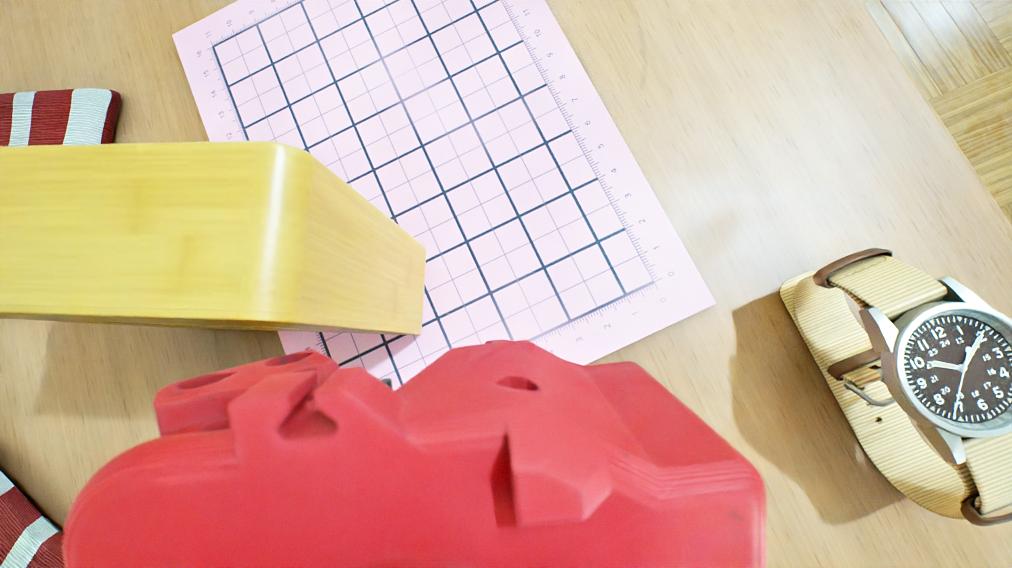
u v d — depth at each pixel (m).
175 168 0.088
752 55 0.187
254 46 0.213
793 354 0.167
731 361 0.169
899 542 0.154
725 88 0.186
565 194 0.184
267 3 0.216
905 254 0.168
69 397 0.199
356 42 0.207
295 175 0.089
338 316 0.106
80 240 0.088
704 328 0.172
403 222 0.190
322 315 0.098
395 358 0.182
